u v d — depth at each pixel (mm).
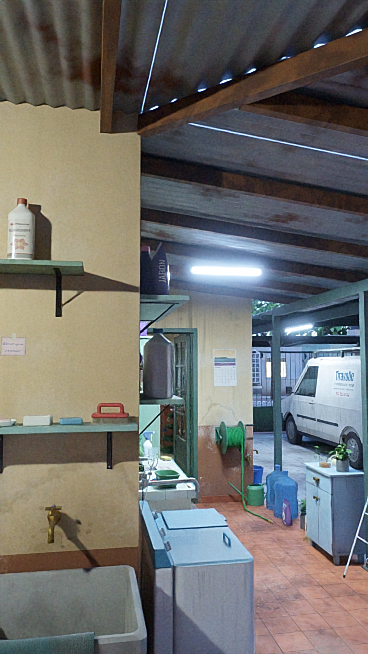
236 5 1425
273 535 4920
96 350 2063
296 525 5227
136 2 1410
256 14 1455
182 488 3494
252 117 2099
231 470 6181
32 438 1993
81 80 1890
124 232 2120
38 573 1923
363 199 2773
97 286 2083
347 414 8208
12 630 1884
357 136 2163
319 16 1464
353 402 8045
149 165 2571
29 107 2088
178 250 4209
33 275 2041
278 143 2305
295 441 10441
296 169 2558
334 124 1889
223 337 6288
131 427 1908
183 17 1483
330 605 3482
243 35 1555
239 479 6190
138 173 2150
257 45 1604
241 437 5883
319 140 2227
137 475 2055
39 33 1552
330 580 3888
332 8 1415
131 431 2064
